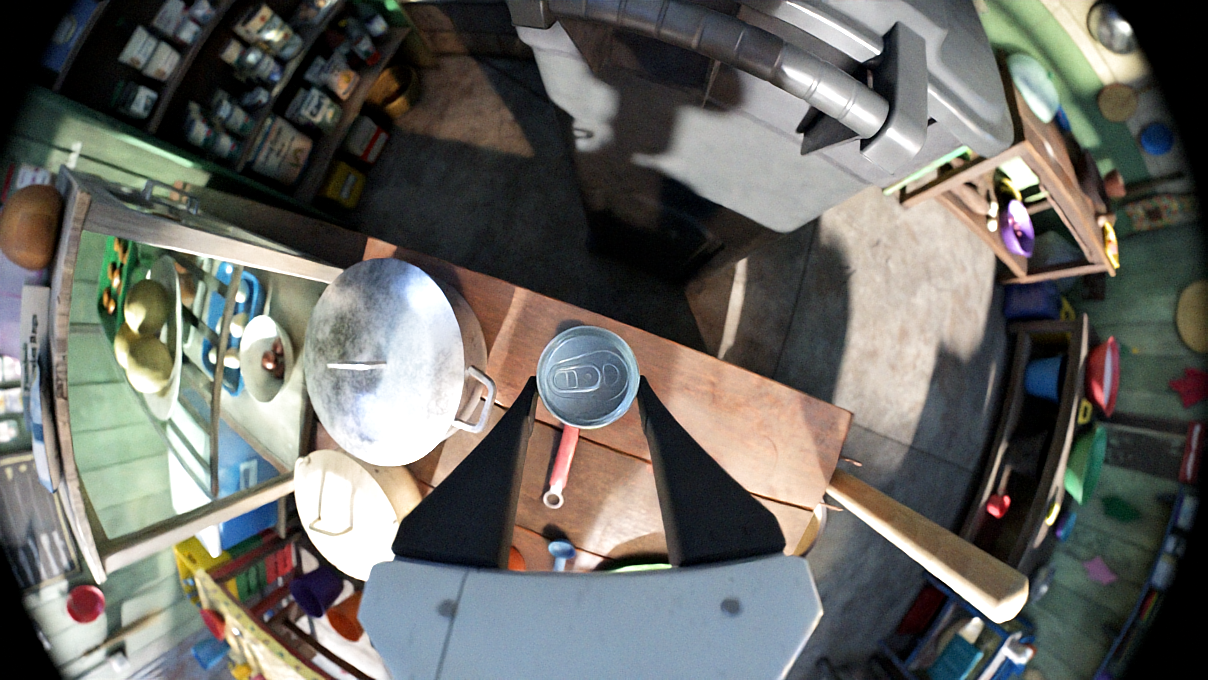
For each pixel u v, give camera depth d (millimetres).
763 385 492
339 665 1172
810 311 1297
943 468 1247
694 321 1327
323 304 366
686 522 103
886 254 1270
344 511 379
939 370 1251
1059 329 804
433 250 1384
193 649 525
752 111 333
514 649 64
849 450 1287
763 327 1311
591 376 178
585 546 508
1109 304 588
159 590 604
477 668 58
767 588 76
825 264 1291
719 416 496
